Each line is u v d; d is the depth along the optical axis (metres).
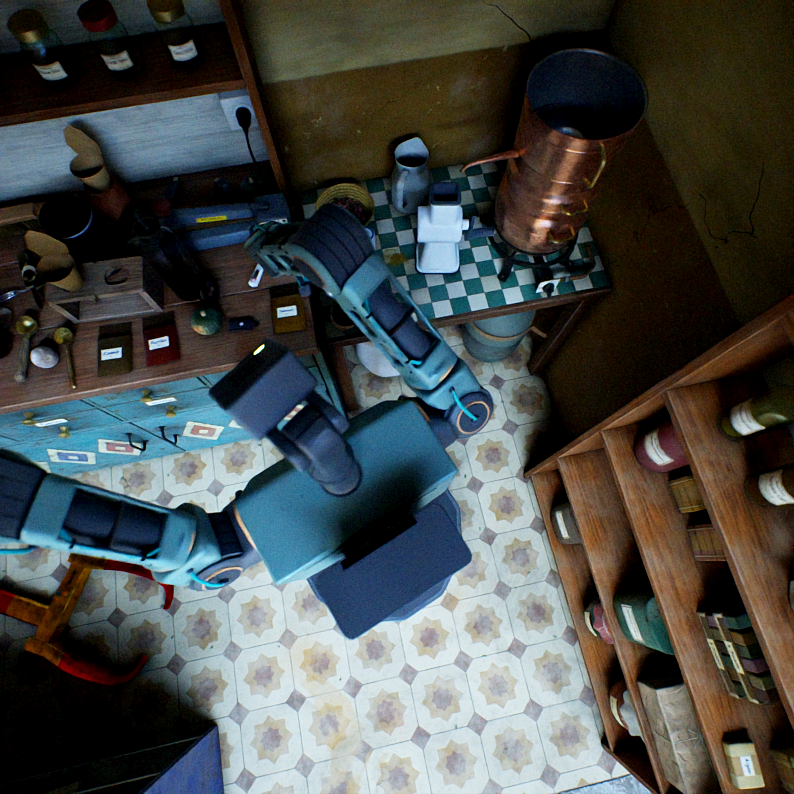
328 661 1.727
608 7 1.137
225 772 1.628
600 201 1.353
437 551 0.651
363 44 1.100
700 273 1.033
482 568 1.819
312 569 0.799
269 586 1.800
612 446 1.178
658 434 1.067
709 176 0.956
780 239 0.832
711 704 1.016
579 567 1.724
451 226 1.219
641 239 1.207
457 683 1.706
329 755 1.642
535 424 1.983
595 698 1.615
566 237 1.229
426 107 1.290
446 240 1.253
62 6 0.909
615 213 1.294
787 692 0.757
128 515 0.640
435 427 0.821
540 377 2.043
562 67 1.029
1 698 1.693
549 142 0.967
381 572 0.643
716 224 0.963
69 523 0.569
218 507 1.885
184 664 1.724
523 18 1.120
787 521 0.833
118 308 1.186
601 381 1.554
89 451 1.627
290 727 1.667
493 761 1.637
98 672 1.656
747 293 0.923
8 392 1.135
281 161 1.231
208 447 1.864
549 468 1.745
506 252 1.409
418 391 0.815
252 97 0.985
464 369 0.794
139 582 1.804
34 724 1.669
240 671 1.717
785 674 0.764
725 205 0.932
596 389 1.599
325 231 0.637
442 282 1.380
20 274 1.227
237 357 1.161
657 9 1.003
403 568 0.645
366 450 0.774
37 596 1.790
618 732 1.575
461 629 1.757
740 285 0.935
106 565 1.747
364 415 0.816
